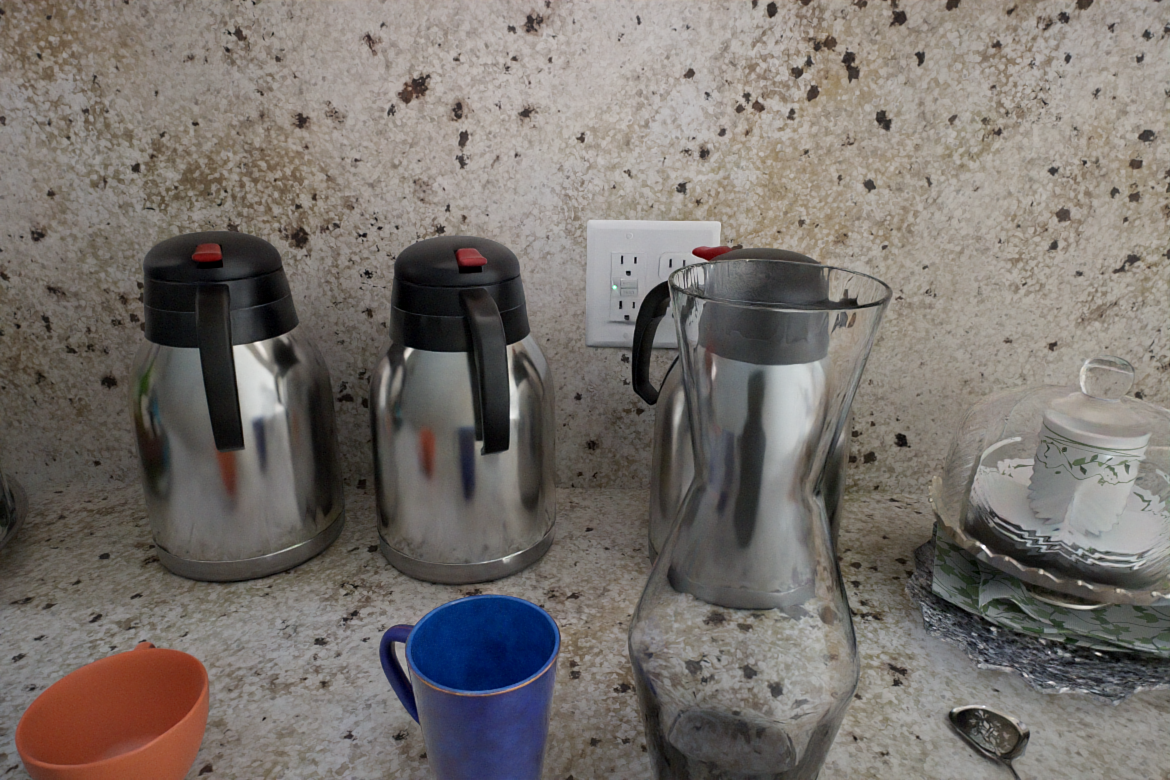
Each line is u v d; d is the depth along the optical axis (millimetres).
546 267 768
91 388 814
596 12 690
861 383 810
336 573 700
